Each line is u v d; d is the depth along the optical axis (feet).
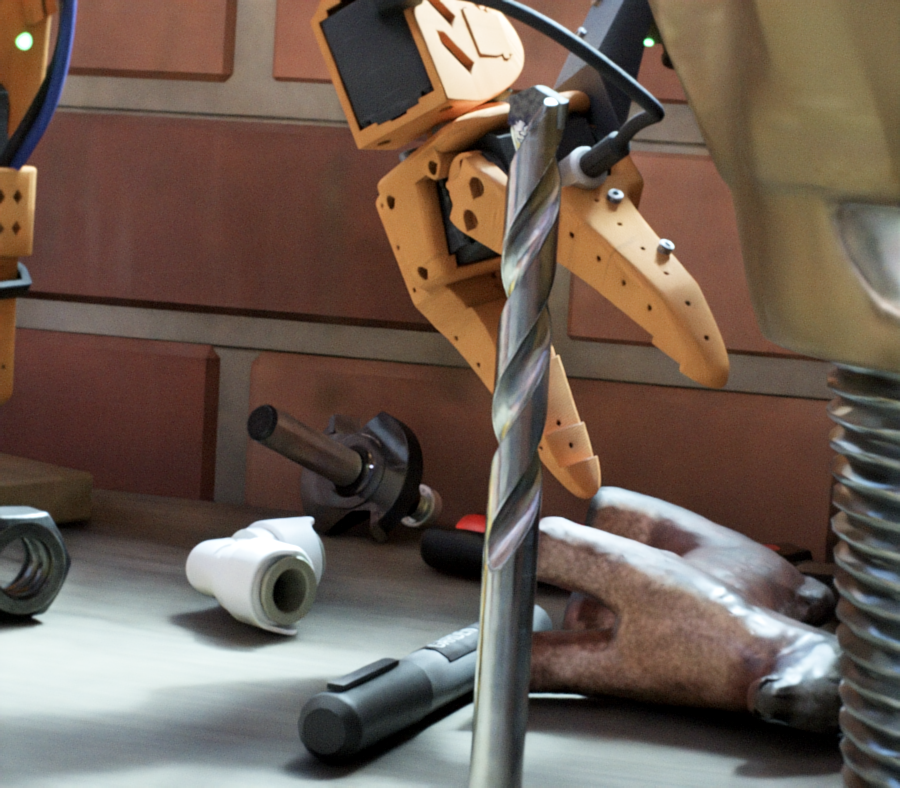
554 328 2.759
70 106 2.897
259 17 2.820
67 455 2.925
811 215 1.217
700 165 2.690
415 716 1.810
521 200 1.415
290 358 2.846
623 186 2.001
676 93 2.690
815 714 1.803
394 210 2.091
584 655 1.923
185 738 1.769
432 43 1.998
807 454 2.681
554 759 1.775
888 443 1.277
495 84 2.062
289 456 2.558
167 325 2.887
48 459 2.932
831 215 1.205
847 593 1.333
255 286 2.840
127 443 2.901
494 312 2.111
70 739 1.742
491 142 2.000
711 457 2.711
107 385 2.901
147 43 2.850
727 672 1.859
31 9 2.420
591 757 1.787
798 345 1.267
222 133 2.834
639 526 2.103
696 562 1.972
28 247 2.449
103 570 2.378
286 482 2.851
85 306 2.914
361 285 2.805
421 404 2.797
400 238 2.093
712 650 1.868
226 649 2.069
